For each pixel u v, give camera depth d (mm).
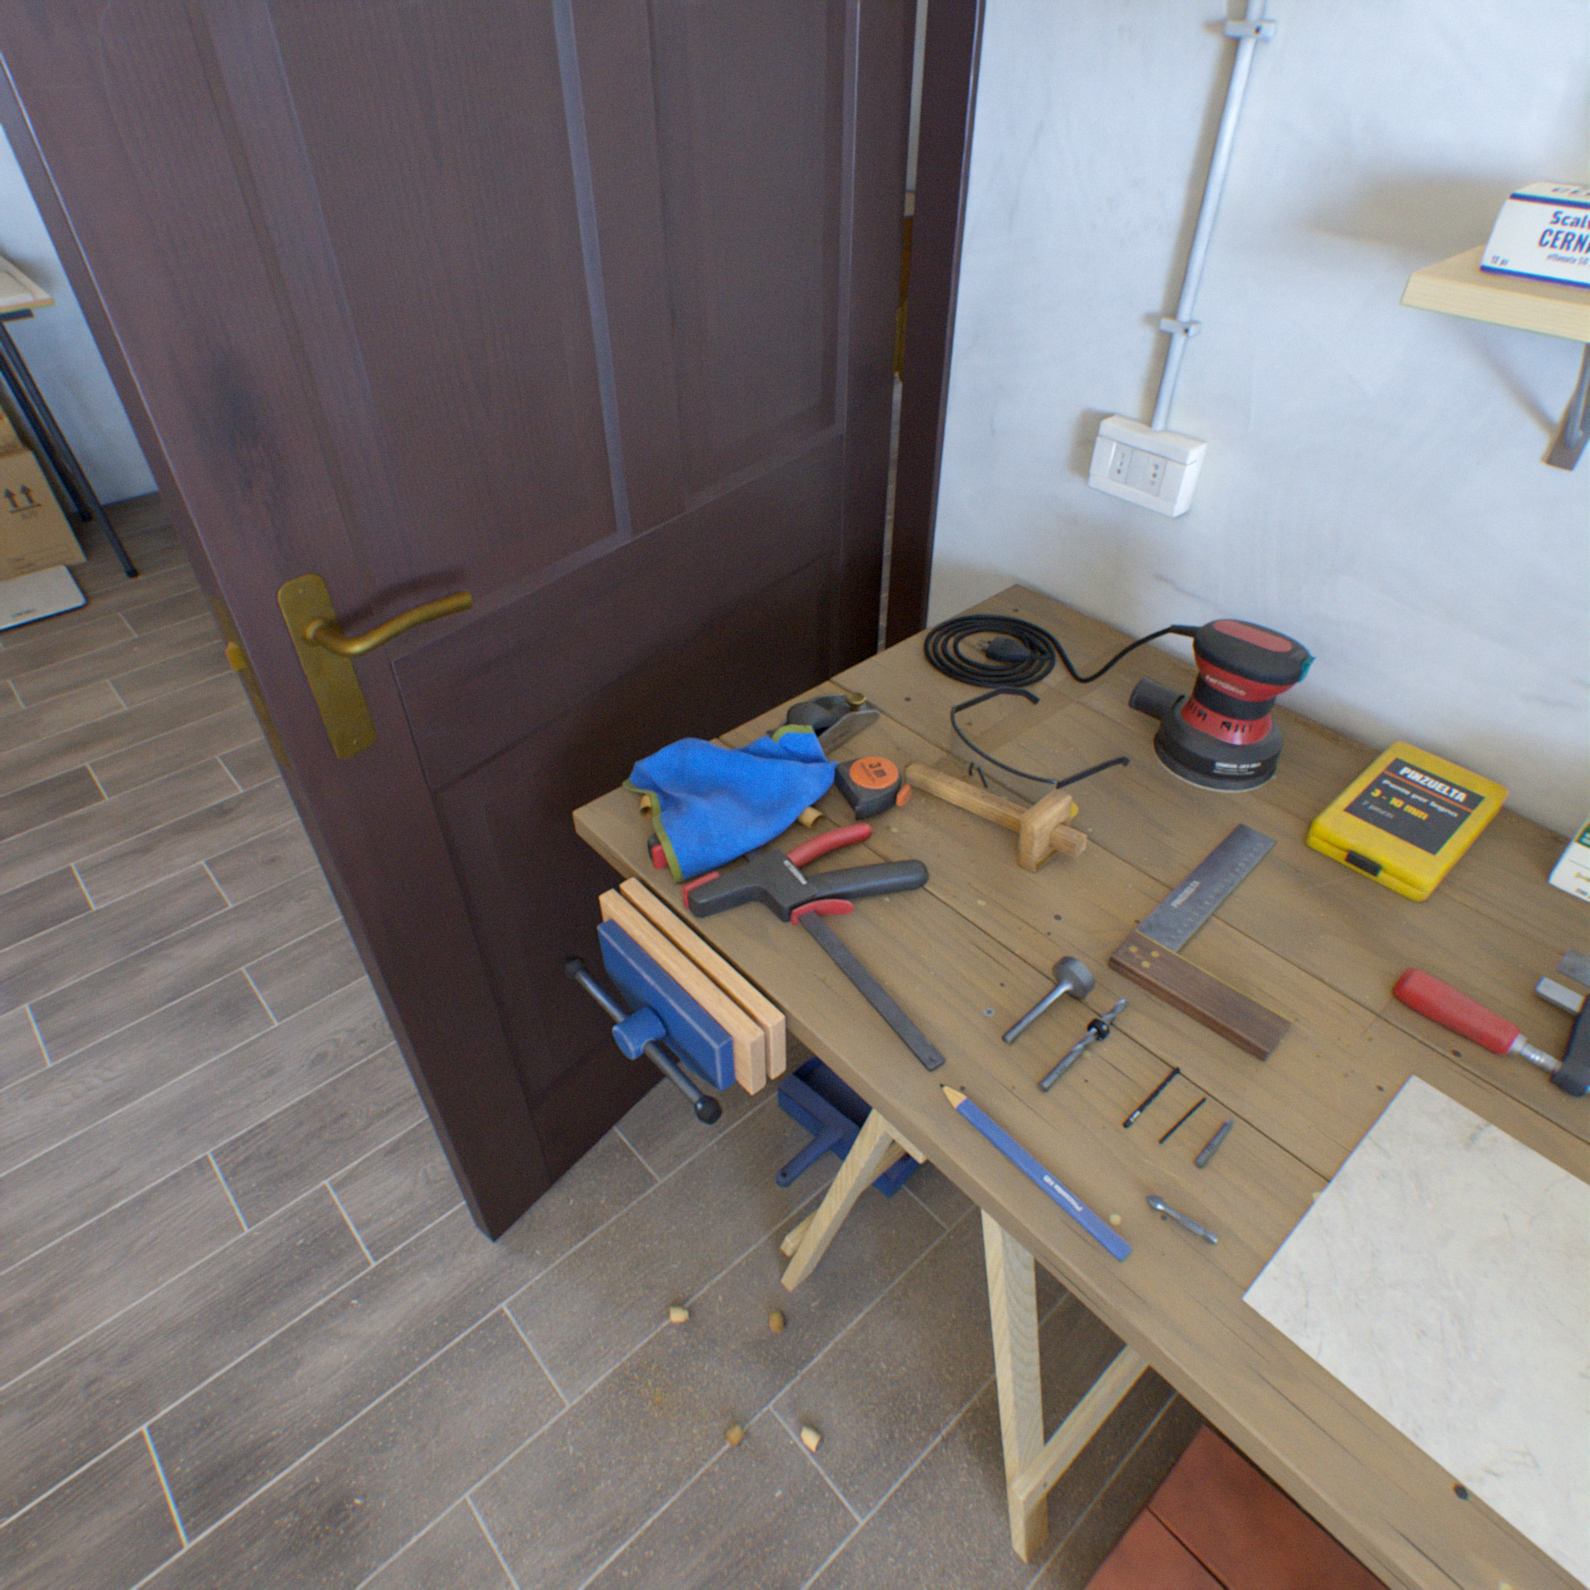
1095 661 1212
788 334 1180
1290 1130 738
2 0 553
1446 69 819
